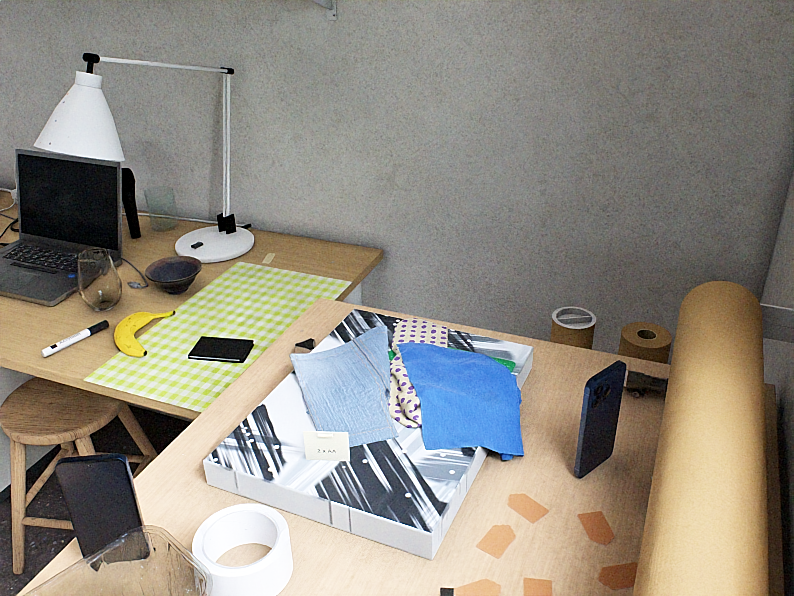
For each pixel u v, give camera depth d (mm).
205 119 1867
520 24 1474
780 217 1454
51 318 1562
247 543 838
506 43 1502
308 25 1646
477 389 988
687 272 1577
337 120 1727
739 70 1363
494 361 1040
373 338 1098
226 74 1746
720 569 547
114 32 1850
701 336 837
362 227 1837
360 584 787
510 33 1490
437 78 1590
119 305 1607
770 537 832
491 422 948
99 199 1761
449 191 1702
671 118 1447
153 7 1775
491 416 954
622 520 860
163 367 1395
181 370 1386
